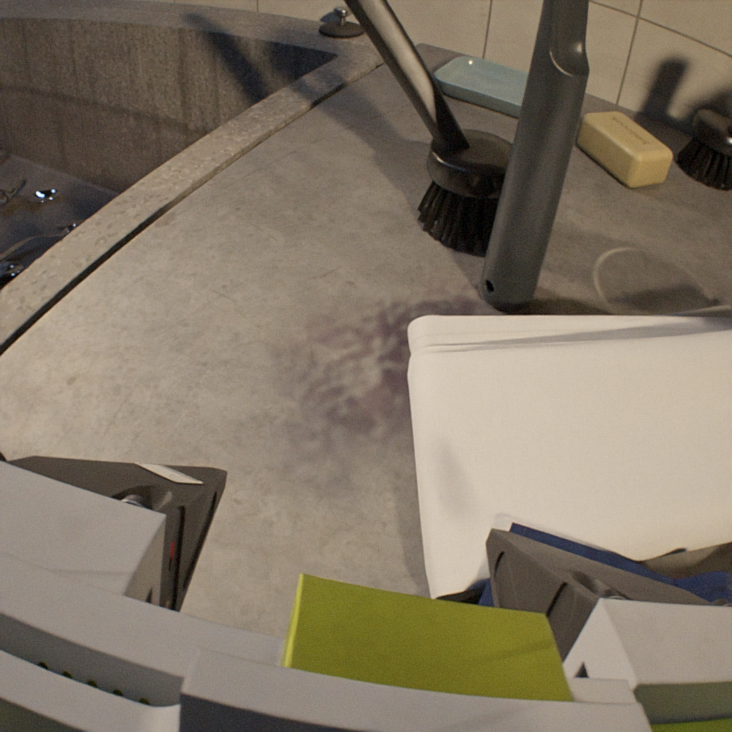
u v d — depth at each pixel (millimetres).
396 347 317
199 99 708
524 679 53
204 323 322
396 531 251
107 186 918
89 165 907
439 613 61
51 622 56
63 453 264
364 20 318
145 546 76
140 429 276
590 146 455
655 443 231
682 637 80
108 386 292
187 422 281
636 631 81
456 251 370
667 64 494
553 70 233
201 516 120
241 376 300
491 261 322
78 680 57
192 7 704
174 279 344
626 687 67
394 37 321
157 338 314
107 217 382
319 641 53
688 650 77
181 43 661
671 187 449
